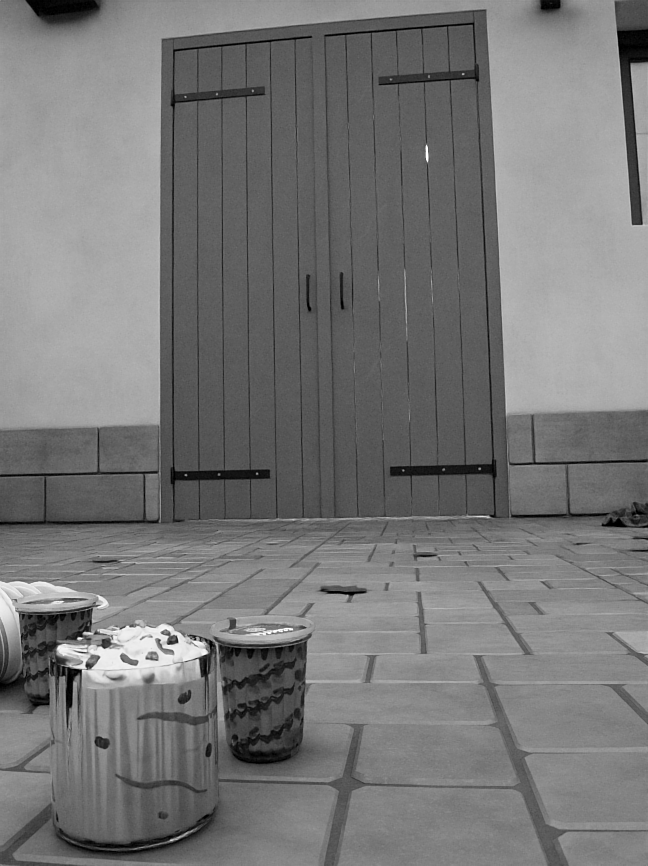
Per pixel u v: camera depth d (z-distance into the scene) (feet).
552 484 10.233
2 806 1.273
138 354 11.147
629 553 5.257
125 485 10.967
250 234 11.103
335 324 10.851
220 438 10.937
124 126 11.442
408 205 10.845
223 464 10.905
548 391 10.387
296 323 10.922
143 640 1.199
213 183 11.231
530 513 10.241
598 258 10.431
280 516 10.750
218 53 11.376
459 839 1.134
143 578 4.469
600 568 4.460
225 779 1.409
